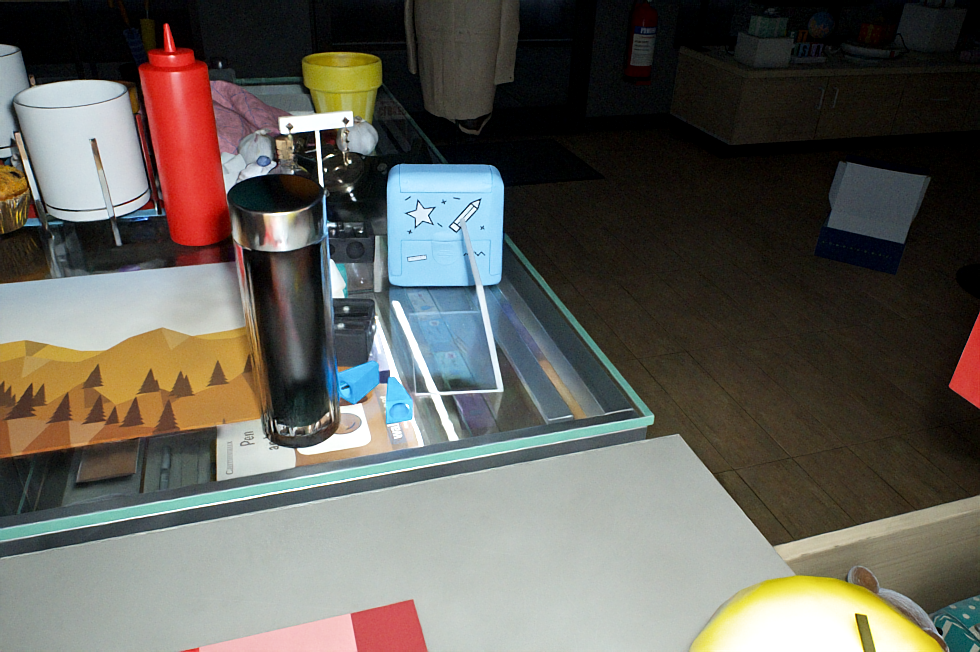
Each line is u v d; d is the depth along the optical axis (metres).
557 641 0.343
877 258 2.810
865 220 2.959
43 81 3.360
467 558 0.383
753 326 2.426
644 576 0.377
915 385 2.162
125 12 3.045
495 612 0.355
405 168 0.607
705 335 2.365
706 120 4.046
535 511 0.414
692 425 1.960
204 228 0.685
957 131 4.385
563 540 0.396
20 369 0.509
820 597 0.239
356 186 0.679
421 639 0.340
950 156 4.178
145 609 0.349
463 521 0.406
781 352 2.293
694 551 0.393
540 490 0.429
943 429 1.984
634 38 3.974
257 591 0.361
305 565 0.375
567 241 2.958
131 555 0.377
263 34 3.541
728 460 1.844
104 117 0.639
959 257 2.968
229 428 0.782
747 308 2.530
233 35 3.504
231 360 0.528
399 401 0.470
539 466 0.447
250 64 3.589
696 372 2.180
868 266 2.839
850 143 4.186
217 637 0.338
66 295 0.600
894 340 2.381
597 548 0.392
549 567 0.380
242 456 0.745
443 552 0.386
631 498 0.426
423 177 0.596
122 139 0.661
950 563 0.691
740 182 3.651
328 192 0.679
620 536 0.400
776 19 3.680
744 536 0.404
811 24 4.226
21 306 0.582
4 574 0.363
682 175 3.712
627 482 0.437
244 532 0.393
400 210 0.603
